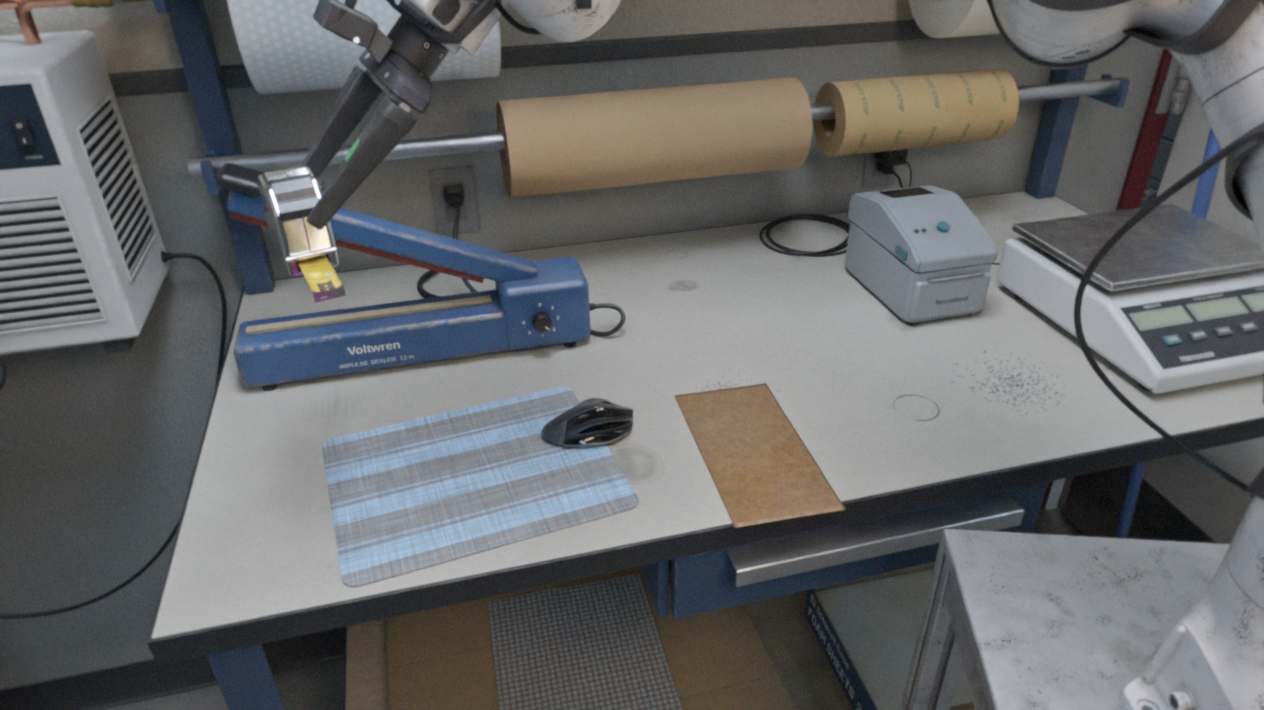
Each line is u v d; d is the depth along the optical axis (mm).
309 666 1830
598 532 885
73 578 1583
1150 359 1066
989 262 1214
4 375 1063
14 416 1399
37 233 1034
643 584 1682
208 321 1404
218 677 852
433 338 1134
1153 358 1066
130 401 1438
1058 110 1571
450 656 1539
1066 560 819
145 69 1198
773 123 1262
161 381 1435
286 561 854
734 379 1128
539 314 1144
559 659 1531
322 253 777
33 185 1007
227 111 1211
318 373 1116
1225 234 1238
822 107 1332
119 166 1144
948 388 1105
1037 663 718
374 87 811
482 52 1081
